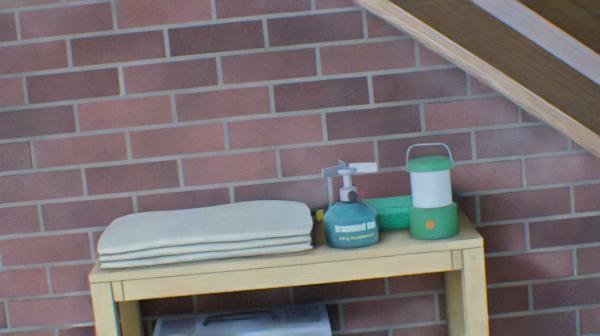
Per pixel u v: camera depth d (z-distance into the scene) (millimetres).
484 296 2638
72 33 2942
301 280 2631
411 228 2677
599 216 3021
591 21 134
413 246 2620
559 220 3022
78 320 3049
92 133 2979
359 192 2675
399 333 3061
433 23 532
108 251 2647
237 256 2657
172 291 2632
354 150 2991
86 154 2987
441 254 2625
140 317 3023
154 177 2997
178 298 3043
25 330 3052
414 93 2971
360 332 3060
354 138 2987
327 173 2633
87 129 2977
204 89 2965
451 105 2977
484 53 534
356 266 2628
